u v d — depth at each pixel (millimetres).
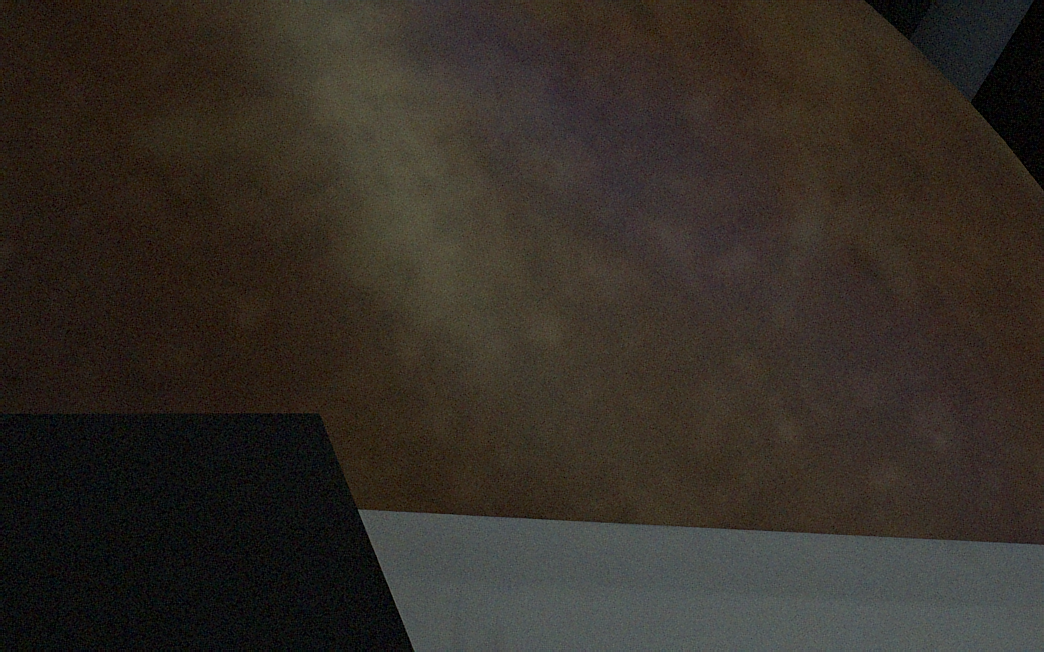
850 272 101
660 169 99
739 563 62
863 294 101
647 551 62
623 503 92
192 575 53
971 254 106
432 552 61
